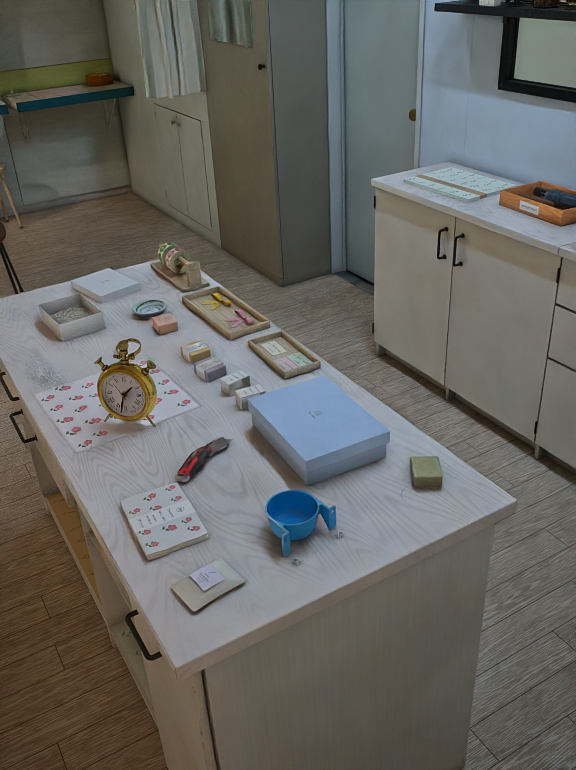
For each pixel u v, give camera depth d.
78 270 4.679
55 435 1.634
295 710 1.335
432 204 2.832
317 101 3.907
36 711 1.992
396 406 3.171
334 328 3.822
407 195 2.945
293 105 3.847
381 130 3.774
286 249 4.202
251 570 1.257
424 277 3.041
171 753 1.622
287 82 3.776
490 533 1.414
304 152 3.997
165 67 4.187
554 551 2.399
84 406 1.730
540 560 2.369
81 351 1.966
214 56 4.149
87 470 1.520
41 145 5.592
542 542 2.437
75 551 2.382
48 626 2.239
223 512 1.388
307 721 1.370
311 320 3.913
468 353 2.945
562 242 2.401
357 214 4.181
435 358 3.142
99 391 1.617
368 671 1.403
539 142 2.837
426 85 3.273
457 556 1.390
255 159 4.097
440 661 1.525
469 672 1.609
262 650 1.214
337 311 3.990
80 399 1.757
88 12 5.371
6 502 2.751
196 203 4.998
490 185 2.914
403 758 1.623
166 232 5.206
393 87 3.596
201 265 4.648
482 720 1.904
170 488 1.435
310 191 4.120
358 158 4.014
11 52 5.231
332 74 3.874
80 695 2.027
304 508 1.363
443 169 3.137
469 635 1.540
